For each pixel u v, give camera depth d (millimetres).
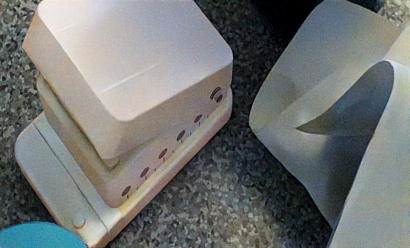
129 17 370
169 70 362
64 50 347
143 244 398
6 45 428
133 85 351
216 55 378
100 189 382
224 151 411
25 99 420
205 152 411
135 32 367
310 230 400
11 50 427
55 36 349
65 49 347
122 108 342
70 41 350
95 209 389
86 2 365
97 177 373
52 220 402
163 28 374
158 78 358
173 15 381
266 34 429
